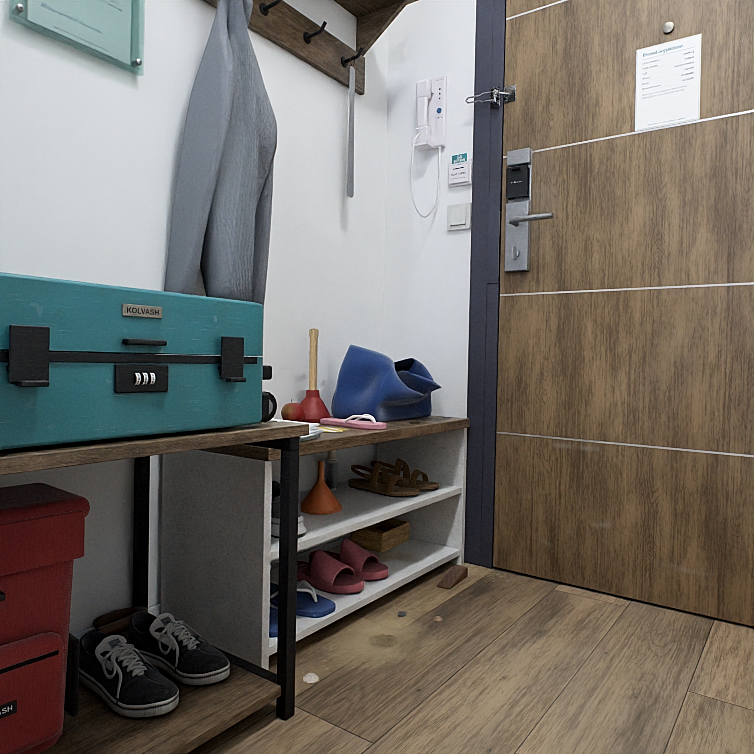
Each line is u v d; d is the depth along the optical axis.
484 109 1.882
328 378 1.888
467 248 1.927
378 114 2.067
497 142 1.856
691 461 1.545
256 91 1.422
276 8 1.640
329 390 1.893
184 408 0.880
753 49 1.466
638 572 1.619
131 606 1.352
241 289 1.377
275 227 1.685
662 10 1.585
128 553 1.343
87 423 0.761
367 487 1.805
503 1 1.845
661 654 1.333
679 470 1.562
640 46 1.617
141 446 0.810
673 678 1.231
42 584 0.850
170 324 0.857
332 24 1.860
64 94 1.202
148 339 0.814
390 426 1.617
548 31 1.763
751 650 1.359
